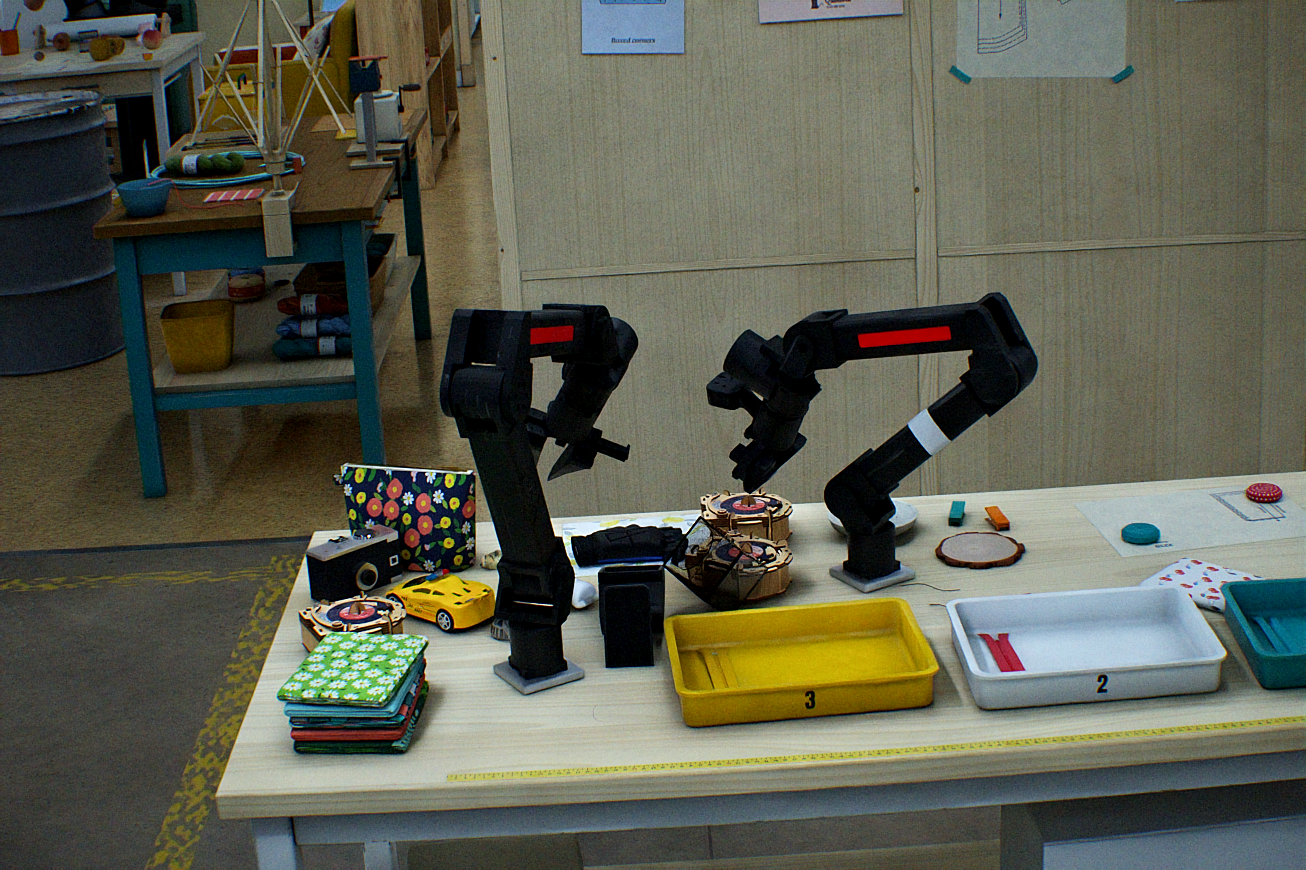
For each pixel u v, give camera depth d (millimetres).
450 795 2176
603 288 4384
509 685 2407
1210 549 2678
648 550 2743
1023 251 4376
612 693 2372
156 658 4547
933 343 2498
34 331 6839
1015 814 2493
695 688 2363
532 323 2296
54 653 4596
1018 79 4269
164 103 7614
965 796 2232
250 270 6529
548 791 2177
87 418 6344
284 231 5316
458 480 2733
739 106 4275
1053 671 2250
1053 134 4305
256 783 2196
